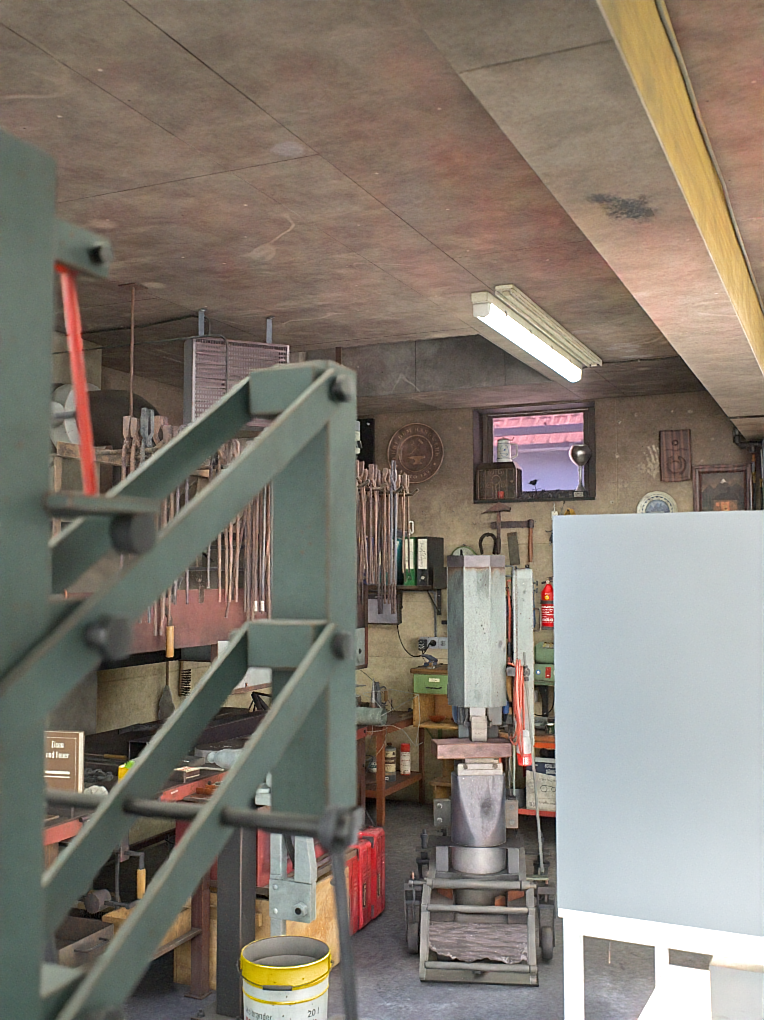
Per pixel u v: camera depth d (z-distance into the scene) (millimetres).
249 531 3794
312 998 3188
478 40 1543
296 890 3515
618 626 2467
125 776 1032
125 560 3614
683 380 5969
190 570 3698
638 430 6462
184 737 1114
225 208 3138
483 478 7011
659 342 4980
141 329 4691
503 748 4173
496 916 4010
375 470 4691
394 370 6403
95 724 4881
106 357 5296
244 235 3389
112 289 4031
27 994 764
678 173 2119
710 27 2100
